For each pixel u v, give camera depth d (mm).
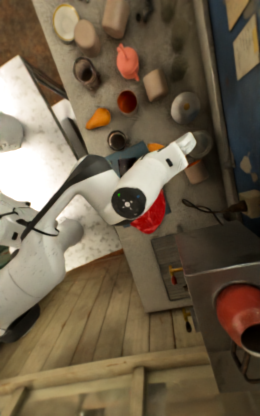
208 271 567
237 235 698
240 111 632
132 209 387
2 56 1639
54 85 1236
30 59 1624
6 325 486
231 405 2151
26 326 510
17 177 1116
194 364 896
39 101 994
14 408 962
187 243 748
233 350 564
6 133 959
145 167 421
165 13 764
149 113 858
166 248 1027
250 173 672
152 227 984
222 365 648
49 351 1163
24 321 504
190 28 769
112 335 1118
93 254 1208
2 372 1142
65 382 1005
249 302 493
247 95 571
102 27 794
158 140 884
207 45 706
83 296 1546
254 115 560
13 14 1556
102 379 976
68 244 1010
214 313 599
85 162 431
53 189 1115
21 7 1539
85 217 1144
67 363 1051
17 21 1565
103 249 1192
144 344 1007
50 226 443
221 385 670
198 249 686
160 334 1029
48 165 1079
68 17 793
